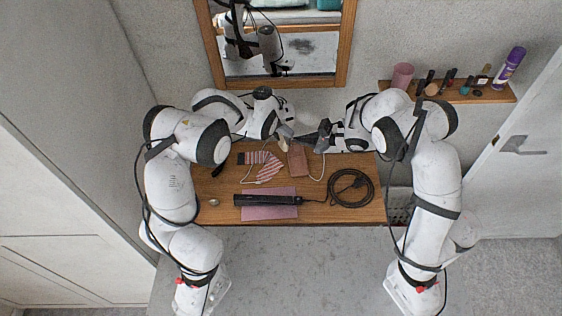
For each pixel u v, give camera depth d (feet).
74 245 3.783
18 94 2.252
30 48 2.364
